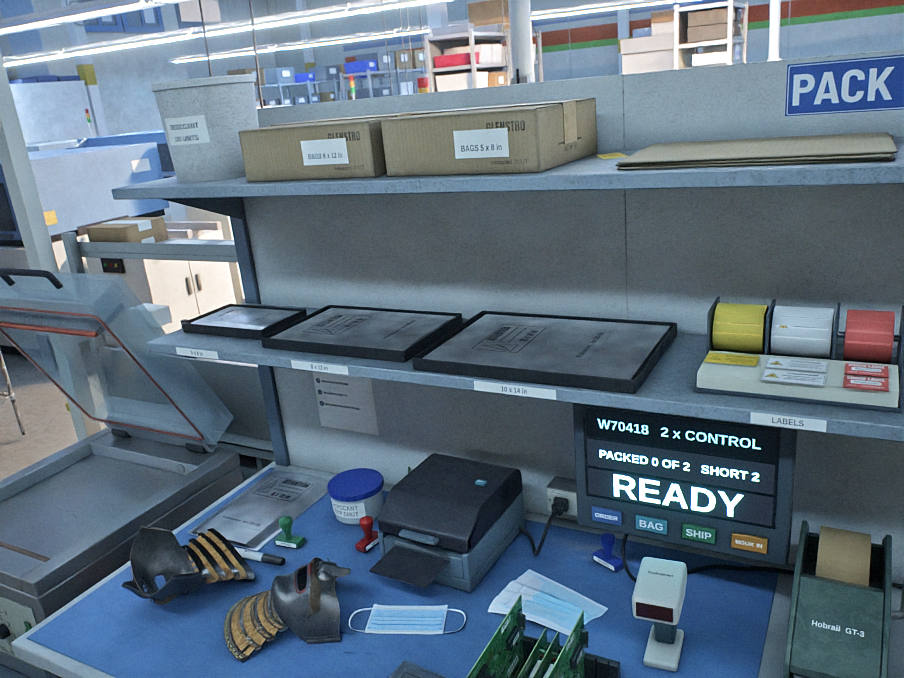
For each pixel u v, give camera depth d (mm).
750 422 1019
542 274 1430
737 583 1344
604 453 1244
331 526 1648
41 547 1694
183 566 1499
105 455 2109
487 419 1603
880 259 1152
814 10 15622
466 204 1458
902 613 1058
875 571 1233
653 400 1076
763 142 1061
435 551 1395
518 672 1174
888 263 1148
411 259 1561
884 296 1166
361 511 1629
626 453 1225
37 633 1394
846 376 1006
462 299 1534
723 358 1109
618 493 1257
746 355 1112
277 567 1522
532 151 1064
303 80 15596
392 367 1297
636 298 1358
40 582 1516
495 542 1453
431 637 1287
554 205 1373
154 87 1402
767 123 1164
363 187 1192
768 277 1238
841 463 1281
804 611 1063
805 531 1167
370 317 1524
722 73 1171
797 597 1079
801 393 1014
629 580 1380
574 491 1500
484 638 1272
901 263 1140
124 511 1813
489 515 1420
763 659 1172
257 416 2091
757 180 916
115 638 1360
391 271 1595
